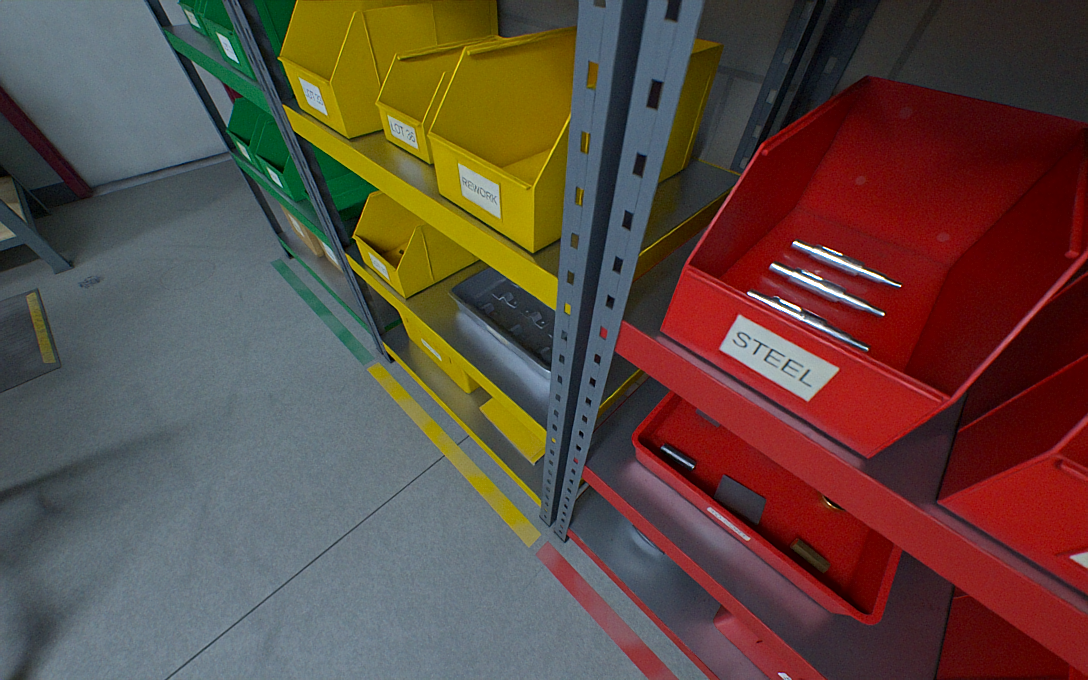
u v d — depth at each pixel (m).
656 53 0.264
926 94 0.449
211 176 2.409
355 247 1.146
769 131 0.621
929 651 0.559
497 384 0.841
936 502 0.315
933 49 0.465
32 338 1.519
